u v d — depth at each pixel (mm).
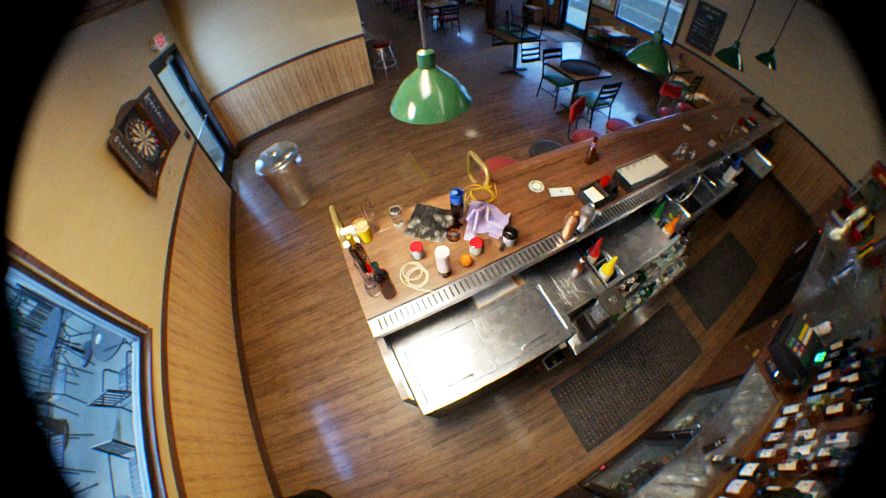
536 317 1658
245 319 2600
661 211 2033
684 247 1966
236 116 3785
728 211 2865
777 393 1136
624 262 1896
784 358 1166
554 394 2171
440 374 1520
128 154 1335
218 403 1692
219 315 2255
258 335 2512
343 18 3482
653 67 1120
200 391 1559
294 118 4403
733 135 2281
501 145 3706
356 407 2183
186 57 2575
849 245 1634
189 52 2604
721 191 2337
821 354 979
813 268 1555
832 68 1643
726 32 2913
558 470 1854
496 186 1877
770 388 1170
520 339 1598
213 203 2830
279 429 2056
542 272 1898
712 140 2196
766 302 2038
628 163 1980
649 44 1099
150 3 1631
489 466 1916
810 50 1817
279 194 3047
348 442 2029
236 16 2641
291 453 1953
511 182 1891
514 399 2182
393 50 5774
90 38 892
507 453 1961
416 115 867
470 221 1737
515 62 4708
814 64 1864
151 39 1712
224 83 3275
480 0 8152
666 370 2155
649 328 2374
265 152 2821
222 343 2122
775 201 3157
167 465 940
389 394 2241
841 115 1804
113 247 1156
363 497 1792
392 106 918
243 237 3158
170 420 1142
